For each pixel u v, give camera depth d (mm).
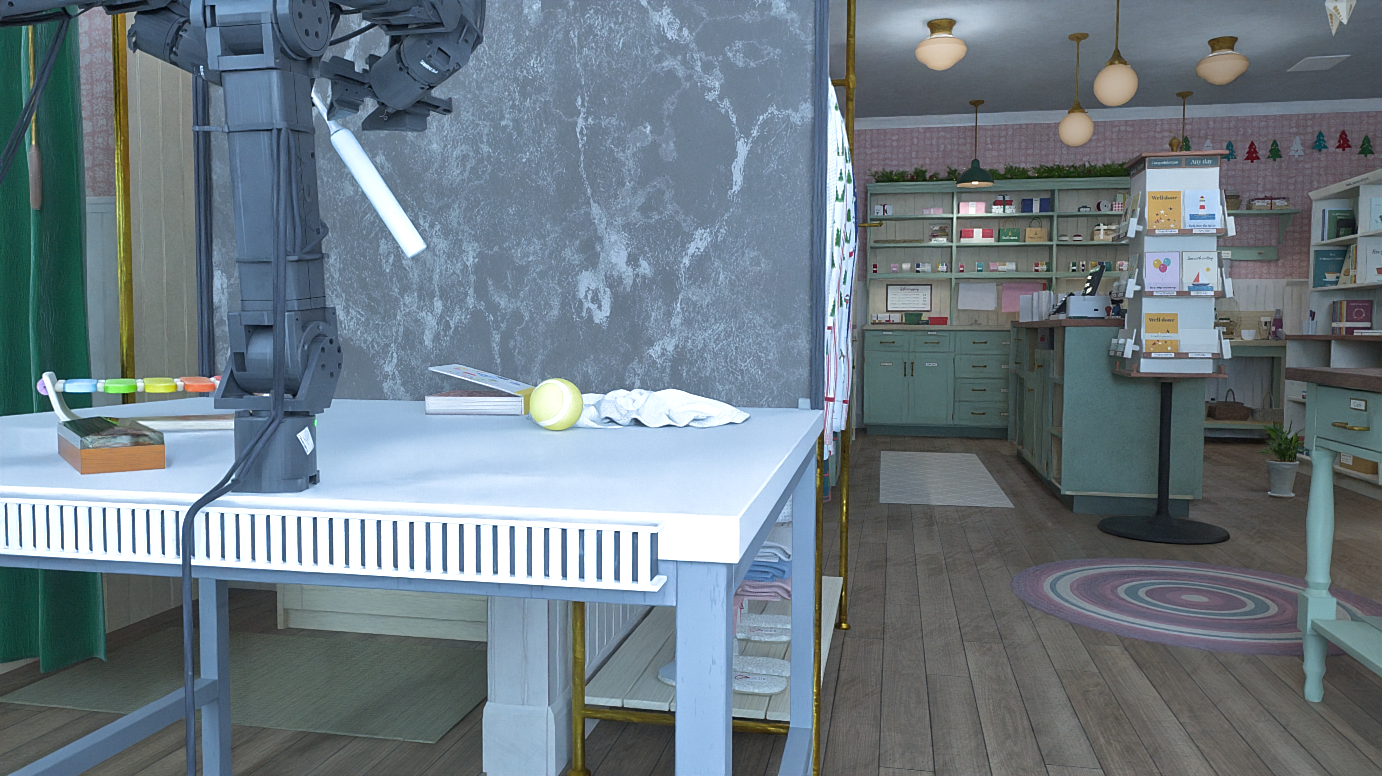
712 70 1644
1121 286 4301
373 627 2830
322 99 1783
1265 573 3566
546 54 1698
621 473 895
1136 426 4669
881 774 1949
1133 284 4159
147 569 795
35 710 2253
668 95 1660
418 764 1983
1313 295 6270
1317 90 7615
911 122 8628
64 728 2153
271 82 761
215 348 1853
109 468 882
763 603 2606
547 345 1725
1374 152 7941
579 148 1695
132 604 2915
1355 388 2105
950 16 5866
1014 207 8322
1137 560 3764
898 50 6583
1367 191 5609
